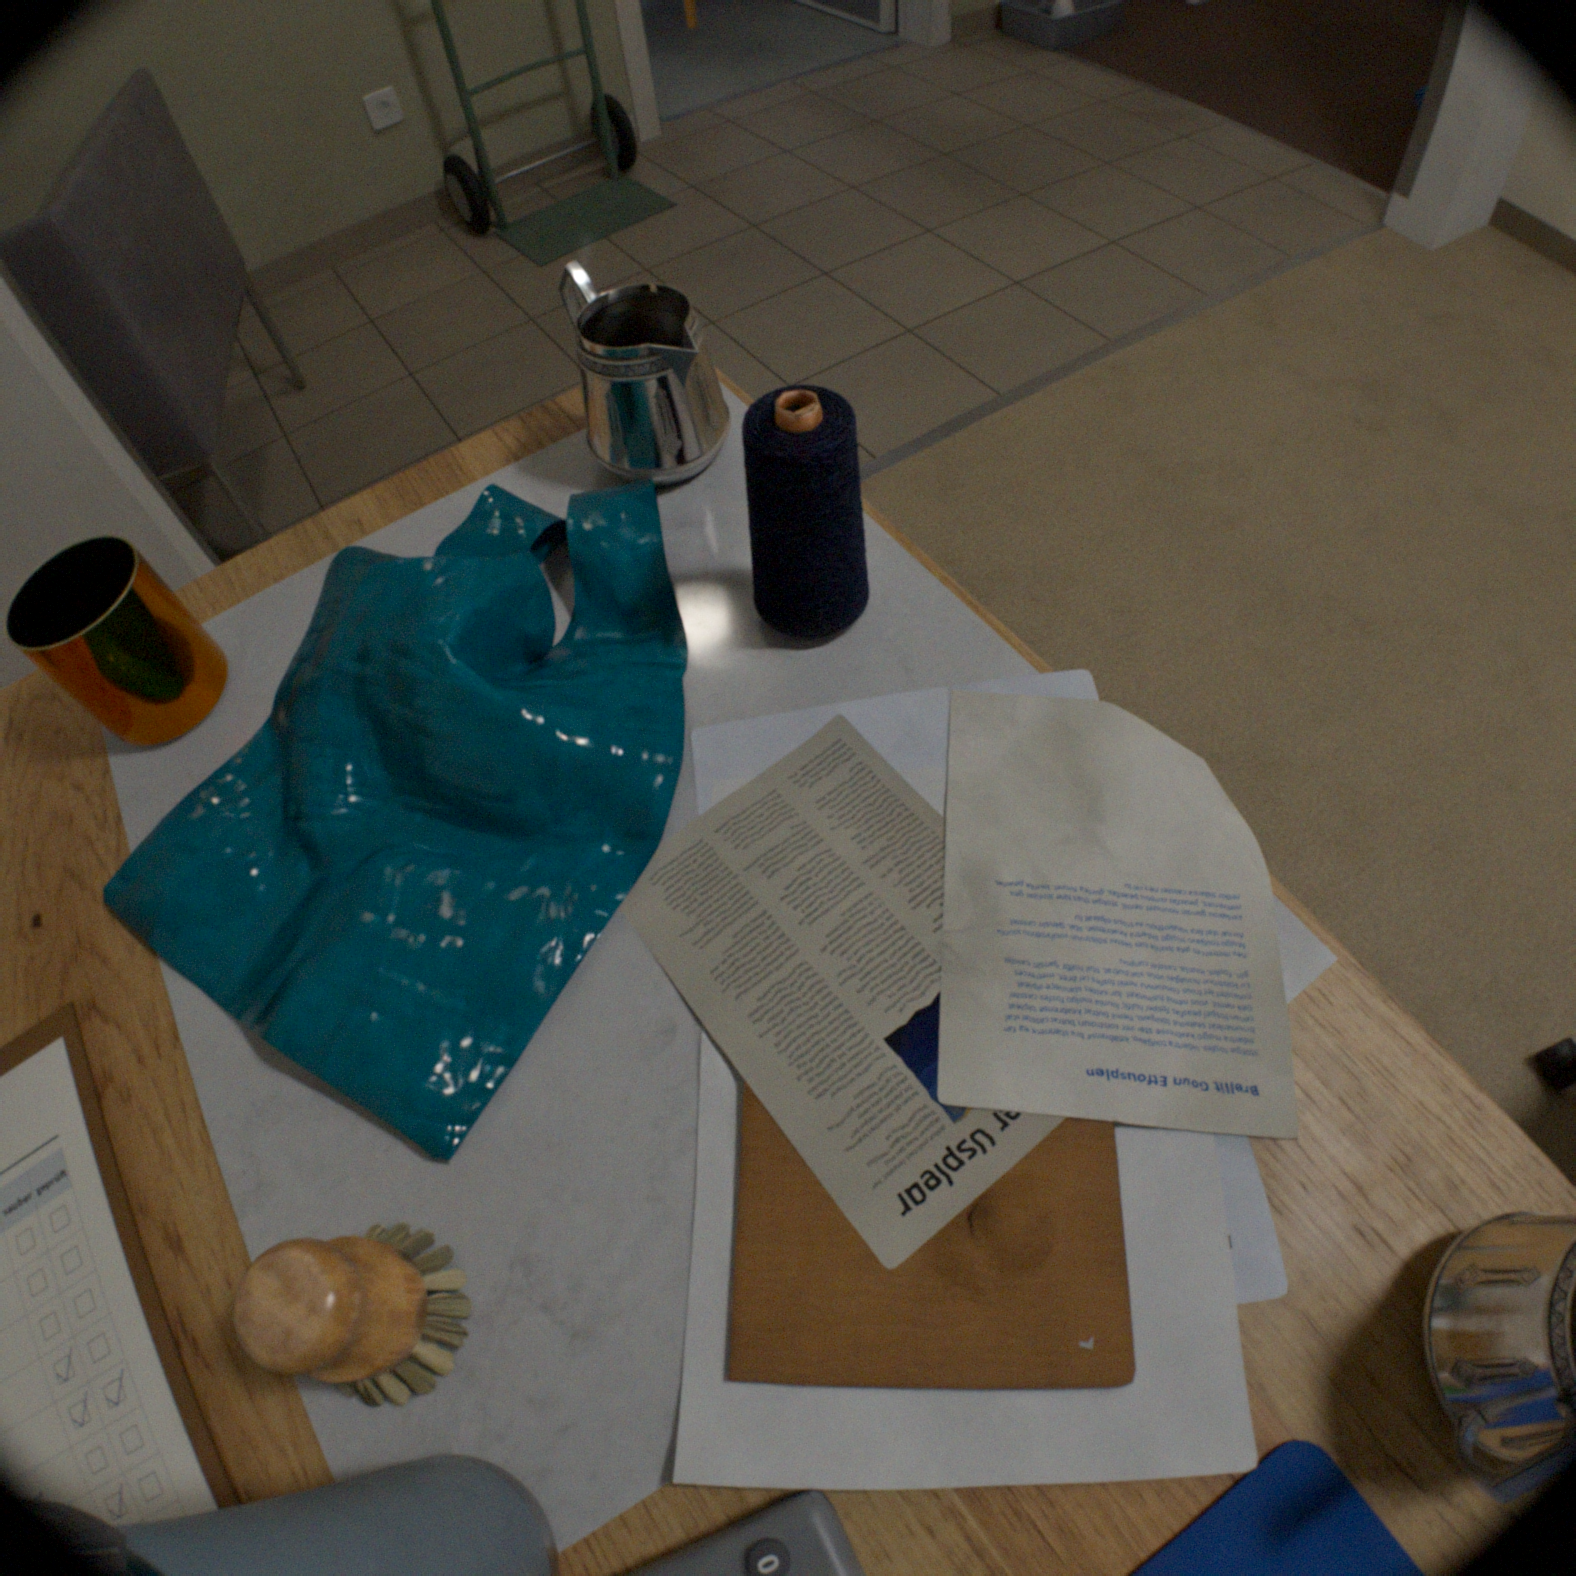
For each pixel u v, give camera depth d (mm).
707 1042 385
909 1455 300
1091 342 1808
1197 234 2012
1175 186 2141
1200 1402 302
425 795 444
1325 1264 322
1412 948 1111
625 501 519
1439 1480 276
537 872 428
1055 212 2097
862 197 2197
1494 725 1269
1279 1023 369
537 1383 323
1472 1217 323
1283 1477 283
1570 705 1274
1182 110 2385
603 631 510
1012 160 2257
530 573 470
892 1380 312
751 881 419
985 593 1476
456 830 445
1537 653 1328
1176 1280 325
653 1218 352
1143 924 395
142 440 1305
